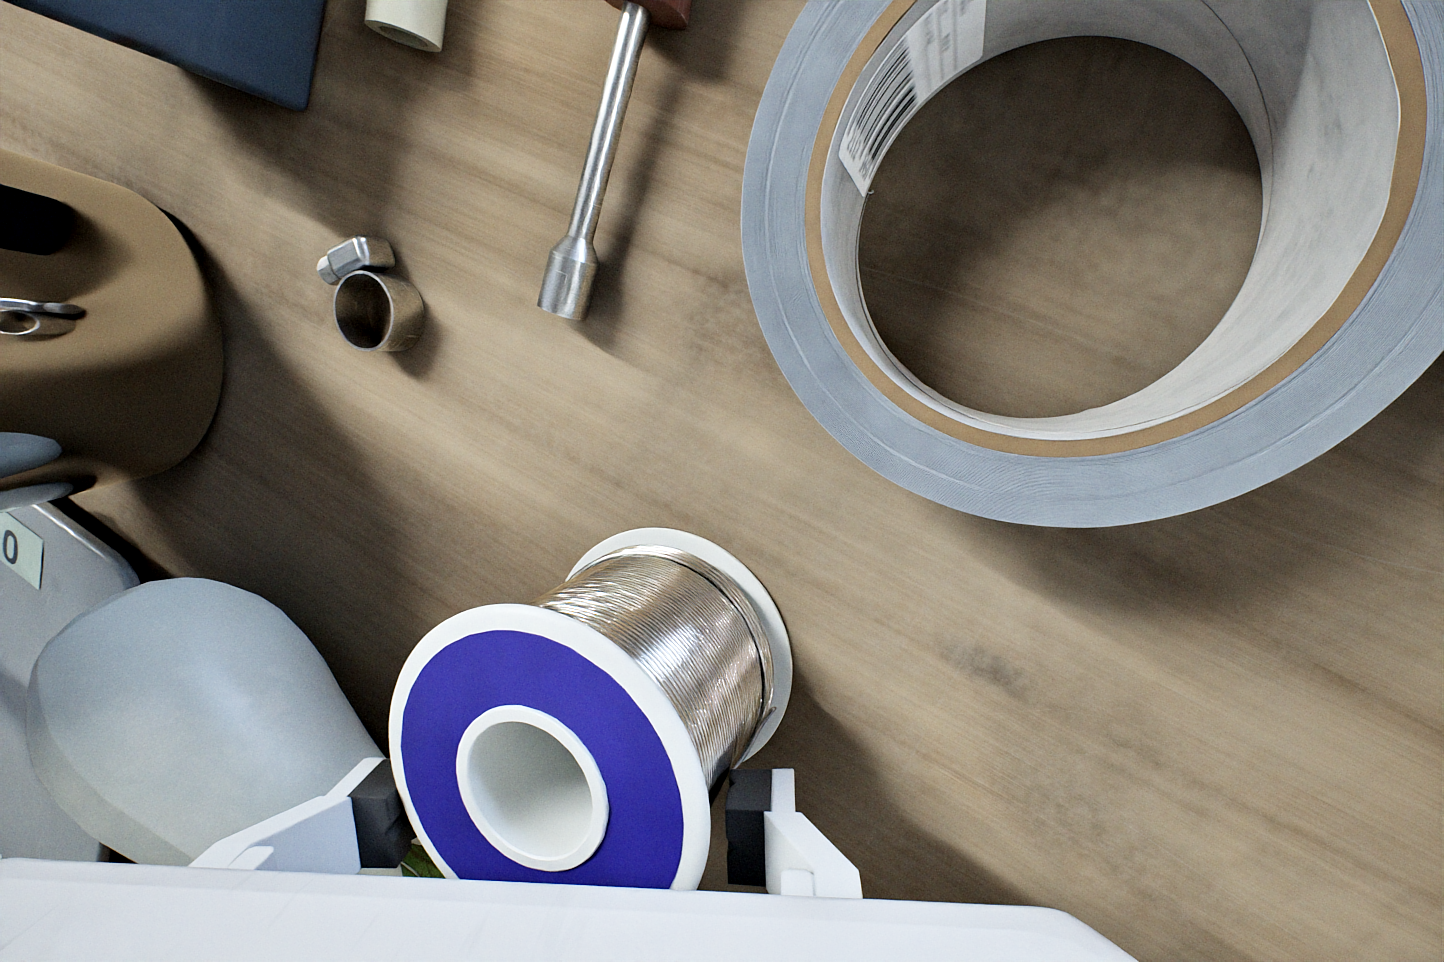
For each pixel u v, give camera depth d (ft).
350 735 0.726
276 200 0.732
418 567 0.748
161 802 0.612
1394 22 0.297
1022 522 0.385
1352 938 0.493
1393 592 0.451
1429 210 0.304
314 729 0.694
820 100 0.385
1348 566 0.457
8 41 0.840
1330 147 0.357
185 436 0.783
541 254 0.631
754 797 0.467
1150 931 0.541
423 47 0.626
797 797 0.632
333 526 0.783
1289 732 0.485
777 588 0.604
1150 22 0.421
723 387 0.590
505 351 0.662
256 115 0.722
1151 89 0.452
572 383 0.642
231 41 0.606
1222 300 0.457
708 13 0.543
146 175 0.794
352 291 0.684
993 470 0.385
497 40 0.610
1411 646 0.452
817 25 0.380
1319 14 0.328
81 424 0.661
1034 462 0.377
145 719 0.617
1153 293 0.470
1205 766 0.508
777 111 0.394
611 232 0.603
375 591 0.777
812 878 0.386
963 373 0.521
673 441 0.615
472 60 0.622
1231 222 0.448
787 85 0.390
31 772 1.001
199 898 0.356
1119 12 0.421
